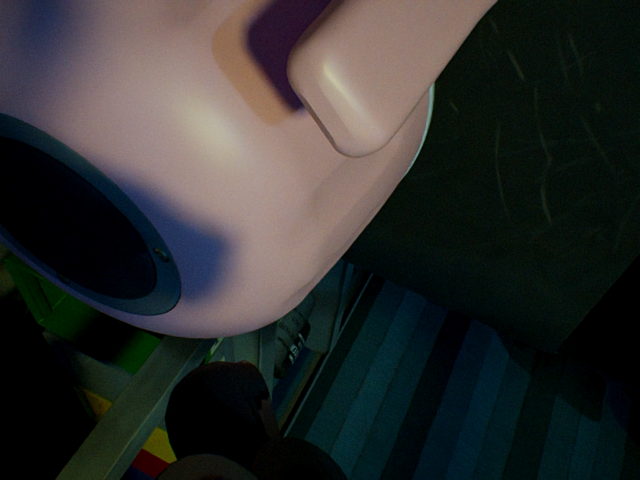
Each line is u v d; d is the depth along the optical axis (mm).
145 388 535
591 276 402
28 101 165
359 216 222
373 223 462
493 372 1717
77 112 162
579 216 372
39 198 198
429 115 247
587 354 1757
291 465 93
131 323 248
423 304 1850
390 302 1804
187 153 164
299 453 96
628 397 1731
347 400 1602
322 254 207
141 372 544
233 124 164
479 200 398
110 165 169
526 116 339
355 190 210
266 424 100
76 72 158
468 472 1548
